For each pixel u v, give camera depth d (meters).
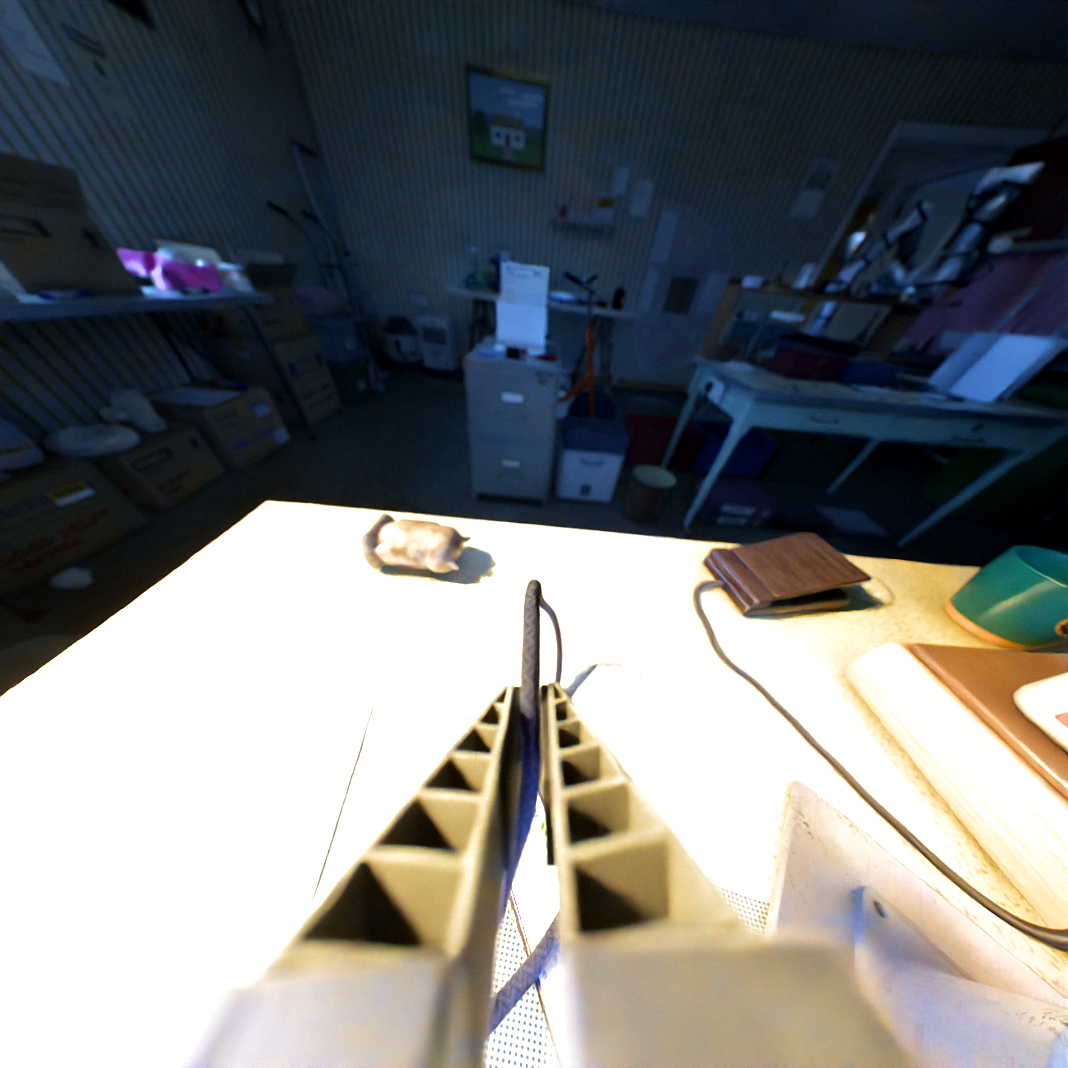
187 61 1.823
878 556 1.700
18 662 0.841
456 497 1.710
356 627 0.282
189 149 1.834
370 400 2.655
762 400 1.253
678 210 2.876
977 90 2.501
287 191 2.448
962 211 3.657
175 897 0.166
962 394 1.407
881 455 2.900
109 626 0.265
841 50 2.378
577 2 2.264
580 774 0.058
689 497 1.930
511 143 2.643
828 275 4.357
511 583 0.341
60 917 0.160
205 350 1.860
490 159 2.694
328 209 2.871
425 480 1.806
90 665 0.243
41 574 1.089
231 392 1.649
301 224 2.589
